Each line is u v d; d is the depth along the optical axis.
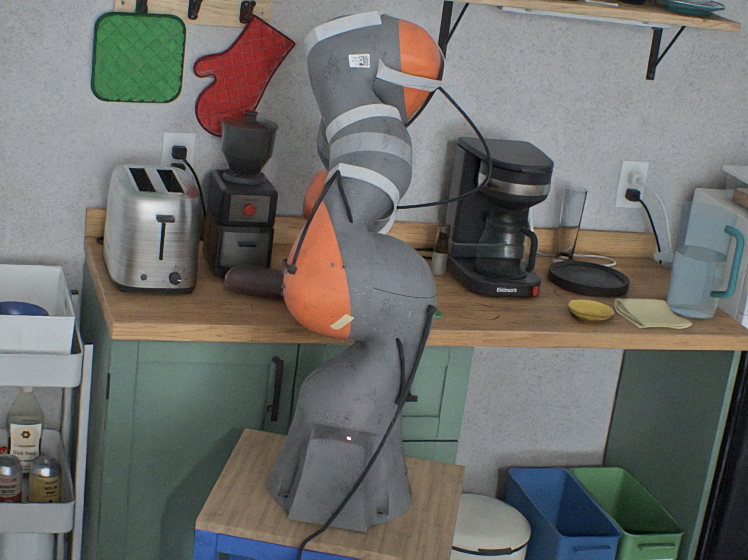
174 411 2.822
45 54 3.026
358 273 2.293
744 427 3.204
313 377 2.410
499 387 3.599
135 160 3.157
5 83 3.022
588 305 3.112
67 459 3.237
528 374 3.610
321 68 2.466
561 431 3.693
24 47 3.009
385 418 2.378
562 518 3.569
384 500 2.416
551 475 3.567
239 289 2.917
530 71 3.346
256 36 3.092
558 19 3.323
